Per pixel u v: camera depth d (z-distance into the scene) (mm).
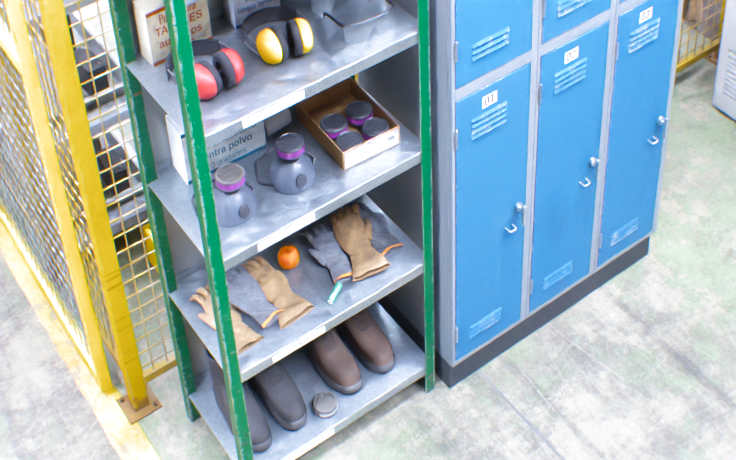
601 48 3158
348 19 2837
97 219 3082
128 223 3959
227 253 2750
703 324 3616
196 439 3414
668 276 3779
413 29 2787
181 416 3481
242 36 2812
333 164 2968
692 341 3568
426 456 3319
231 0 2796
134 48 2745
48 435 3456
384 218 3309
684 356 3526
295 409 3260
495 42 2878
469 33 2810
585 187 3414
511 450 3315
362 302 3115
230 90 2650
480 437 3356
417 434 3379
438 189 3104
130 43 2732
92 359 3462
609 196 3516
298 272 3204
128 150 4138
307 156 2926
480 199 3132
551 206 3351
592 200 3468
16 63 2904
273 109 2614
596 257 3630
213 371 3256
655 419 3359
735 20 4148
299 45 2681
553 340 3610
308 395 3375
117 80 3858
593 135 3319
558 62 3070
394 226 3317
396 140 2999
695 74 4587
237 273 3129
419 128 3076
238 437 3052
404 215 3335
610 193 3511
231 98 2627
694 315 3646
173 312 3212
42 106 2938
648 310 3675
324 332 3076
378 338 3426
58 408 3531
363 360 3432
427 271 3218
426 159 3002
